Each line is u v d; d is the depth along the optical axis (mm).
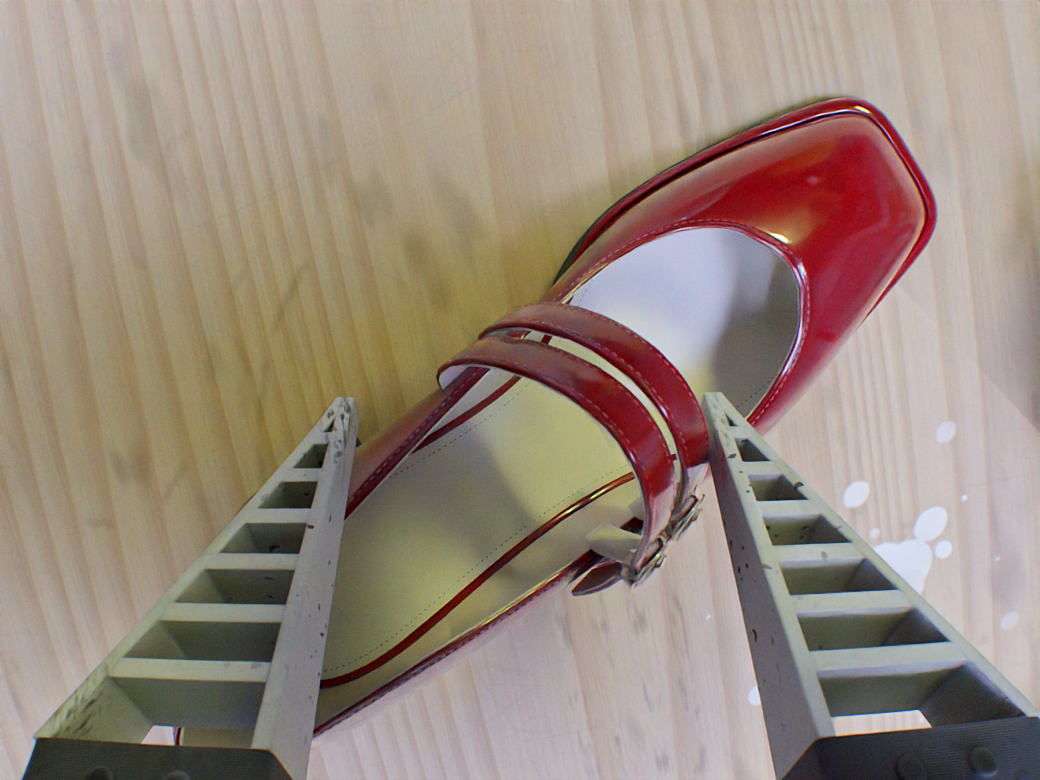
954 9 213
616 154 221
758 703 244
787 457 233
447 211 224
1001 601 238
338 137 222
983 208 221
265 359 231
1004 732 98
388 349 230
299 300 228
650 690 244
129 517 239
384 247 226
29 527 240
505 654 243
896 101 217
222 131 222
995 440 231
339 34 217
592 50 217
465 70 218
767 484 145
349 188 224
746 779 248
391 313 228
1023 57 215
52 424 235
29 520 239
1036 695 243
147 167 223
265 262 227
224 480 236
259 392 232
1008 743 97
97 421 234
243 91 220
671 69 217
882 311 226
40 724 250
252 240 226
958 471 232
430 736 247
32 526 240
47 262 228
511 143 221
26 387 233
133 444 235
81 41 218
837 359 228
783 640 114
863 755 97
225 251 227
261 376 232
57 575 242
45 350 232
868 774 95
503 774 249
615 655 242
